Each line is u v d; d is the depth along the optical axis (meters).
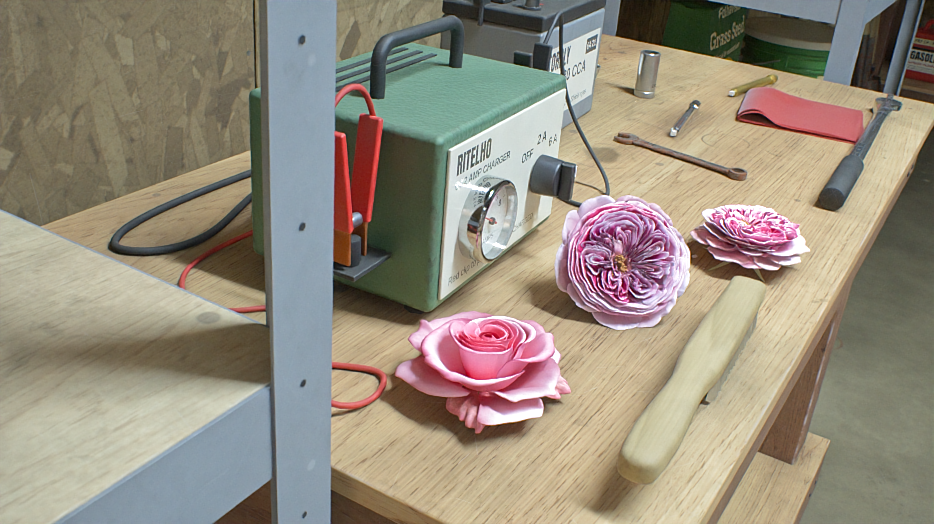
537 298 0.754
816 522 1.807
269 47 0.331
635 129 1.170
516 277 0.784
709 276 0.814
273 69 0.336
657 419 0.549
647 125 1.189
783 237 0.802
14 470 0.334
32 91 0.801
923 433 2.103
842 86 1.451
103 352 0.406
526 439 0.587
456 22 0.767
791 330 0.739
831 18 1.486
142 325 0.429
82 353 0.404
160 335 0.422
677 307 0.759
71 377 0.388
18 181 0.816
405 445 0.573
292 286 0.385
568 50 1.085
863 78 3.768
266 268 0.426
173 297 0.454
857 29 1.470
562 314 0.734
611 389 0.645
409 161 0.649
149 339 0.419
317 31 0.350
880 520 1.826
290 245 0.375
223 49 0.981
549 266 0.808
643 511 0.535
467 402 0.594
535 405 0.591
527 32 1.016
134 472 0.340
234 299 0.715
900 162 1.138
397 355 0.663
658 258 0.733
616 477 0.561
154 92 0.918
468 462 0.563
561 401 0.628
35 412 0.365
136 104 0.904
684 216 0.931
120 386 0.385
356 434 0.579
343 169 0.611
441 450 0.571
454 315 0.650
